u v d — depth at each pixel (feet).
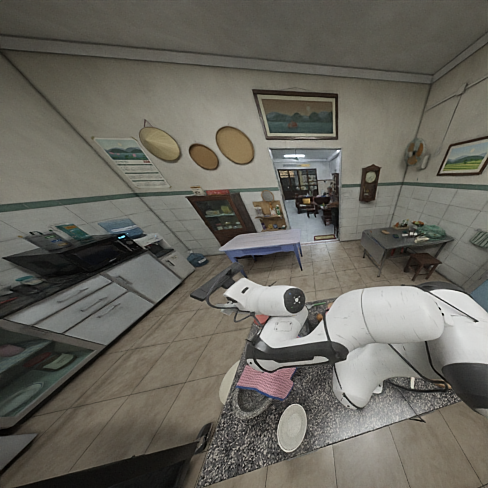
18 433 2.866
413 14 3.559
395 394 1.675
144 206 6.835
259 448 1.366
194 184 6.770
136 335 4.646
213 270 7.903
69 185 4.747
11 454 2.526
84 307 3.859
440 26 3.870
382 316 0.647
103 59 4.293
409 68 5.359
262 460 1.307
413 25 3.821
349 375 1.037
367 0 3.245
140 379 3.598
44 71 4.240
